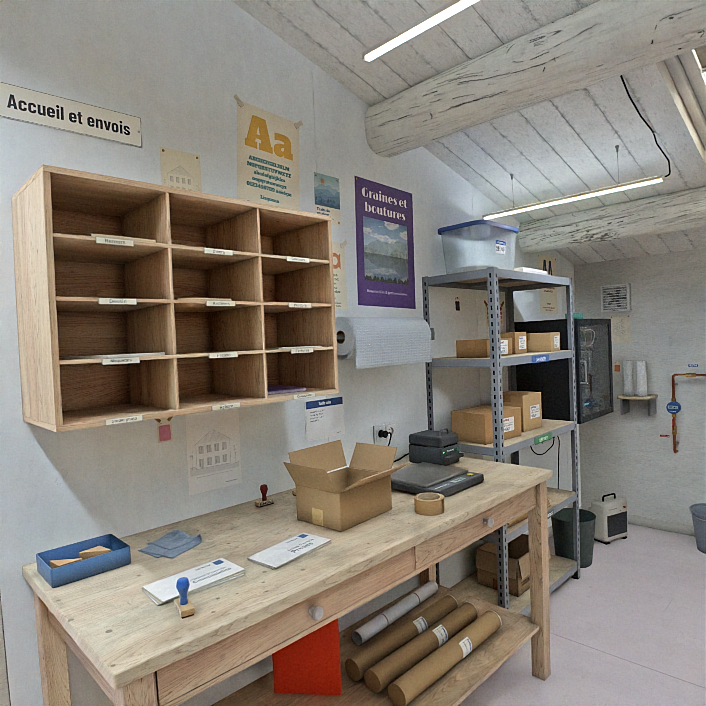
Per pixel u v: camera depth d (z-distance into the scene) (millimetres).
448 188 2880
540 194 3053
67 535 1491
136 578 1302
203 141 1820
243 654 1141
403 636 2023
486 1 1764
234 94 1912
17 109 1409
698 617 2558
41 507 1444
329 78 2254
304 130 2149
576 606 2743
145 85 1673
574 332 3095
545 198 3093
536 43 1809
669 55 1631
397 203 2565
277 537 1551
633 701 1996
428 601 2416
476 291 3067
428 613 2164
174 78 1744
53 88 1478
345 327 2093
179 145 1756
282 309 1852
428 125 2195
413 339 2319
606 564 3222
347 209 2320
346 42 2047
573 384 3019
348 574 1322
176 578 1268
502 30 1881
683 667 2180
